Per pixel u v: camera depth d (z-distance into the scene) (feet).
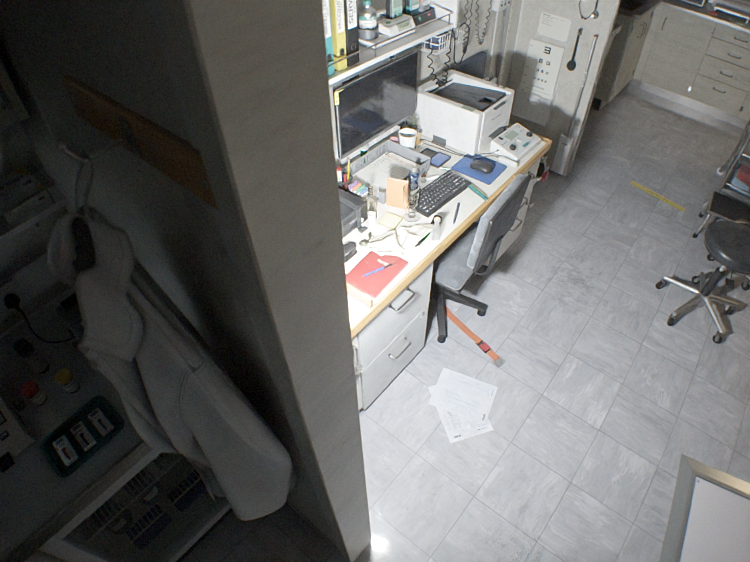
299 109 1.305
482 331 7.922
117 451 3.507
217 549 5.566
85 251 1.730
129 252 1.602
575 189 10.684
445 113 7.097
